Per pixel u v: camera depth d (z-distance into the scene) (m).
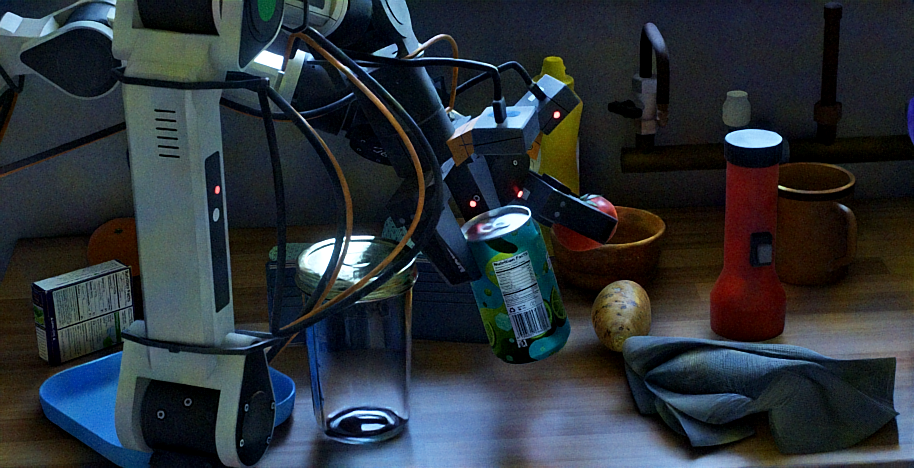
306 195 2.041
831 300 1.843
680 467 1.554
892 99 2.046
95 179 2.019
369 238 1.610
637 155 1.948
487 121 1.531
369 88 1.524
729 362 1.618
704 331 1.786
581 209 1.729
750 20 2.004
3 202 2.021
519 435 1.610
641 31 2.000
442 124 1.546
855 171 2.073
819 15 2.007
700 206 2.076
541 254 1.574
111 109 1.992
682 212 2.058
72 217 2.032
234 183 2.030
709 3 1.994
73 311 1.744
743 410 1.587
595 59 2.008
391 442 1.604
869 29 2.016
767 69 2.025
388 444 1.600
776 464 1.556
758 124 2.036
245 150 2.018
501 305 1.574
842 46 2.021
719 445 1.587
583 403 1.660
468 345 1.770
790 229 1.854
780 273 1.877
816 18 2.008
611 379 1.700
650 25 1.877
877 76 2.036
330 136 2.019
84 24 1.589
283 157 2.024
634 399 1.665
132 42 1.280
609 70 2.013
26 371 1.743
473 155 1.598
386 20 1.499
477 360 1.741
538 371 1.718
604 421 1.629
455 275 1.576
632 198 2.067
